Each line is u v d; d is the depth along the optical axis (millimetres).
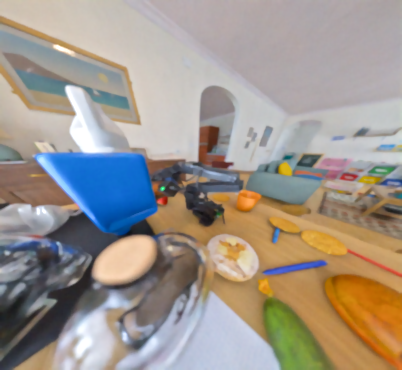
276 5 924
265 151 4137
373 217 1398
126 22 950
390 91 2105
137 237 72
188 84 1475
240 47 1310
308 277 176
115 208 178
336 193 2199
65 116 1022
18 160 875
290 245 236
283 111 3272
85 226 267
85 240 227
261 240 246
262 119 2919
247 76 1814
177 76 1359
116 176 156
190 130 1850
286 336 100
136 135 1433
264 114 2853
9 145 931
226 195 487
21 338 110
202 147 4558
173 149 1851
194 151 2138
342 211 1520
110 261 56
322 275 180
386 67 1536
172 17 1033
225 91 1914
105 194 157
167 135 1668
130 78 1137
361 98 2400
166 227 277
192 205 321
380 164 2760
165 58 1212
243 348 110
